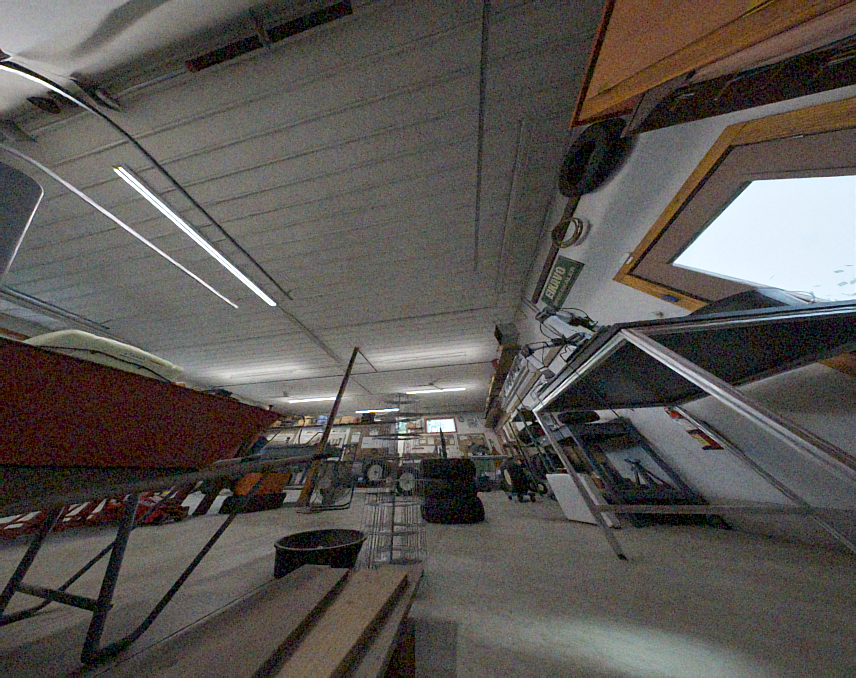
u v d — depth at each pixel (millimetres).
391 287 3426
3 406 401
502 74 1609
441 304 3781
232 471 724
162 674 238
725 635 458
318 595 391
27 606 593
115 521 1742
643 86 679
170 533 1348
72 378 461
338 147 1957
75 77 1510
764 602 571
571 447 2863
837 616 513
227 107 1729
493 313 4008
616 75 734
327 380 6746
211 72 1587
